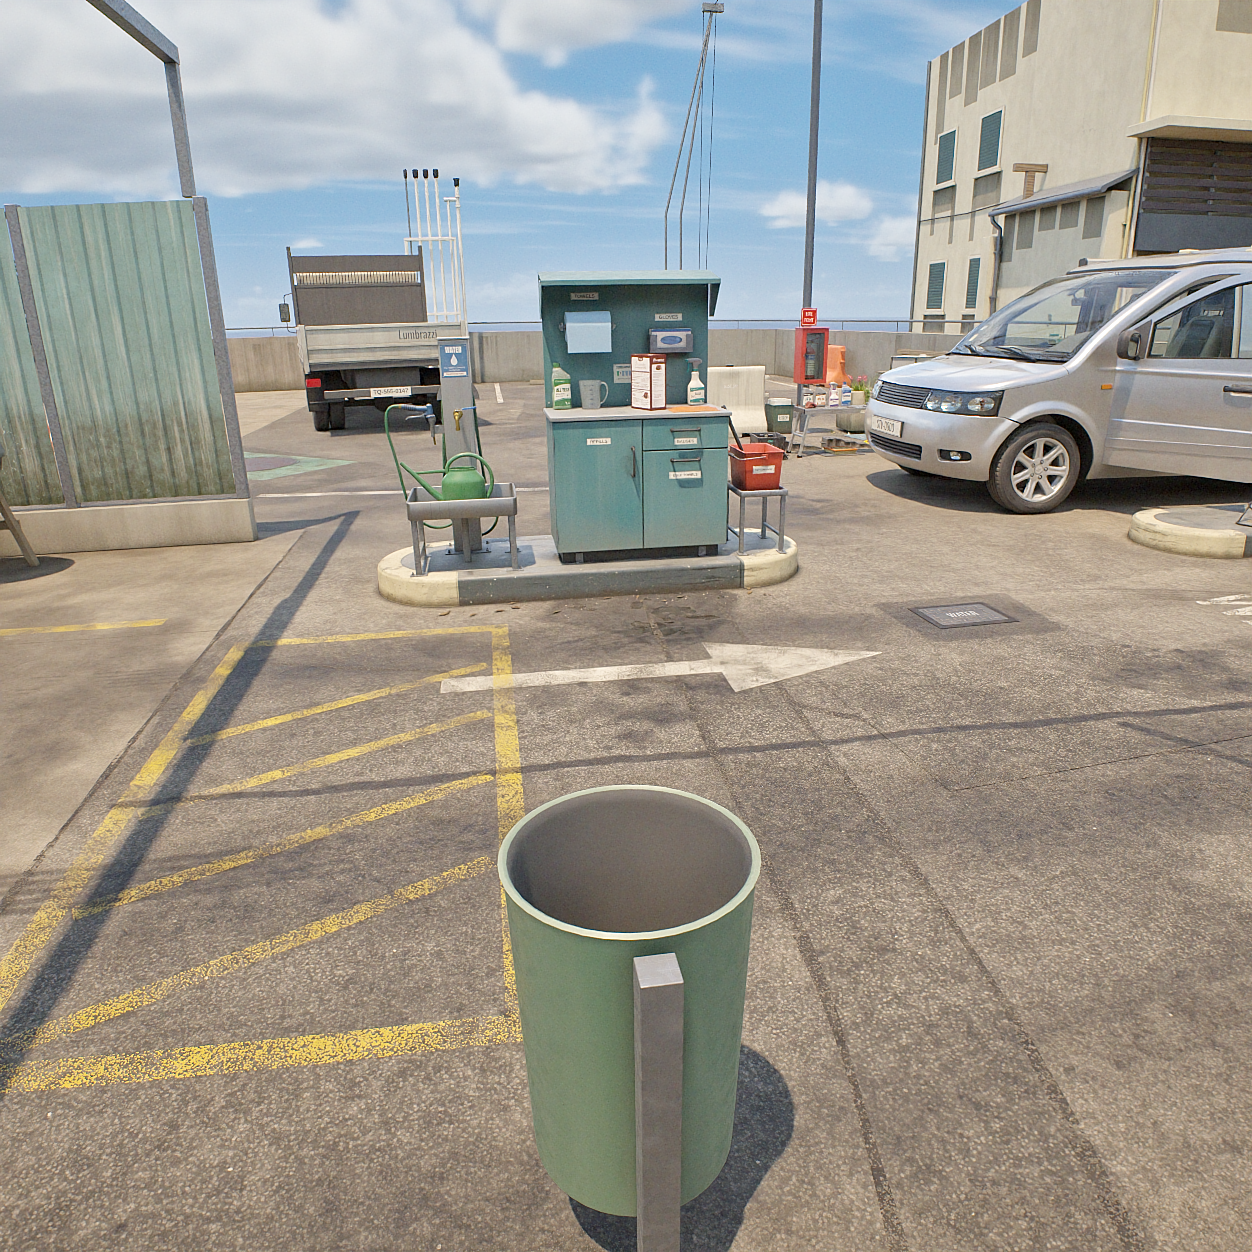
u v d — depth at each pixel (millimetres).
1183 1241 1304
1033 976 1886
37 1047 1725
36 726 3175
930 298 21091
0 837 2465
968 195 18940
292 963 1973
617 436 4387
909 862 2305
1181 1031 1716
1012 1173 1436
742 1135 1532
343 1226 1374
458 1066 1691
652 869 1339
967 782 2688
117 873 2304
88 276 5172
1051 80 15139
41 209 5013
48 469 5524
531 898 1247
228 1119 1570
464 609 4404
